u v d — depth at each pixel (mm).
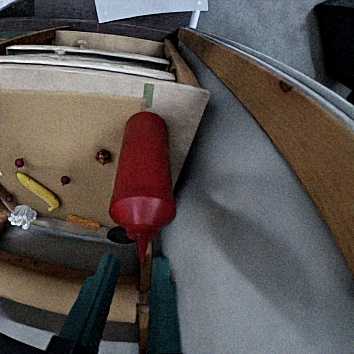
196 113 333
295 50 1028
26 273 332
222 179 325
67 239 648
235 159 292
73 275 512
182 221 506
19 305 390
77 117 329
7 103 297
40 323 371
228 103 342
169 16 934
